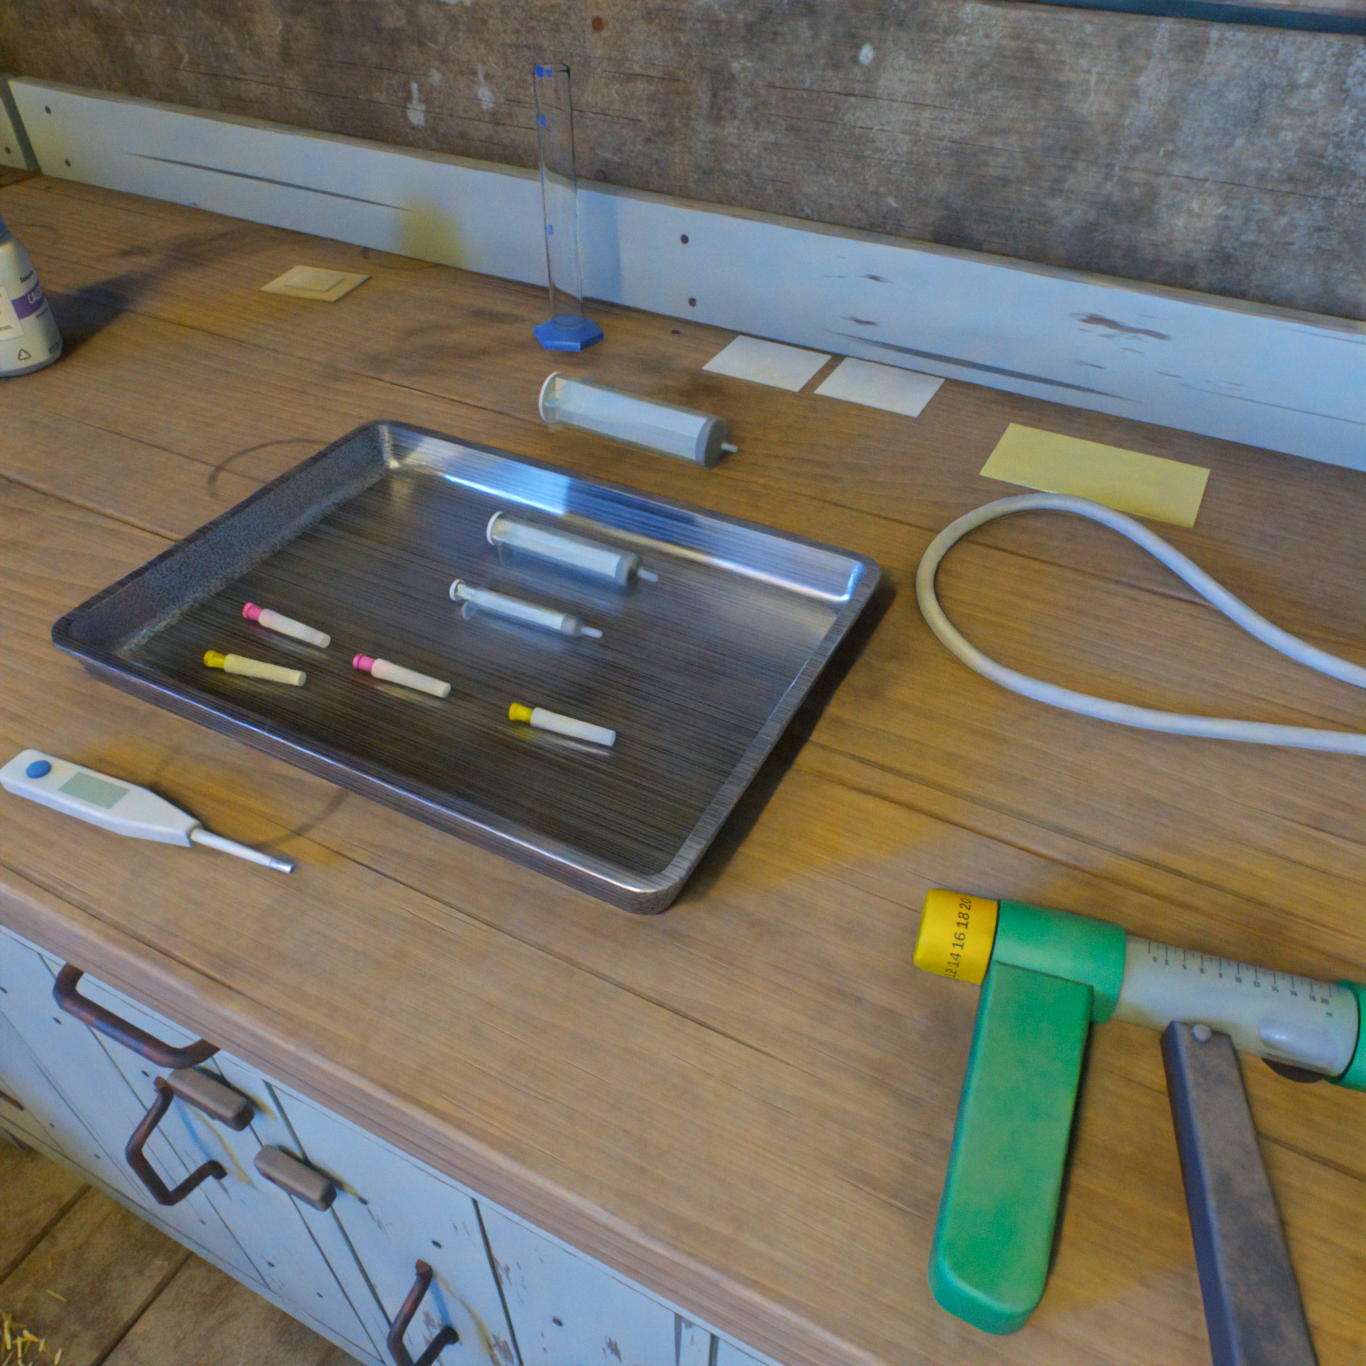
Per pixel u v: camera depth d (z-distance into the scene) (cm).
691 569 55.1
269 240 89.6
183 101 91.6
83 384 70.0
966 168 66.6
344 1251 75.0
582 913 39.6
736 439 65.9
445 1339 73.2
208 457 63.4
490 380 71.3
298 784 44.2
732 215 72.5
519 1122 33.7
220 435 65.4
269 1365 107.5
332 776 43.0
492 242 82.6
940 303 69.5
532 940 38.7
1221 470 63.9
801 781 44.7
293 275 83.7
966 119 64.9
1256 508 60.9
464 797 43.2
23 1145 122.3
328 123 86.2
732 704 47.5
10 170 102.1
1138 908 40.1
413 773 44.2
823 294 72.8
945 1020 36.5
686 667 49.4
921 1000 37.1
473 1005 36.7
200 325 77.0
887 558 56.7
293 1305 100.5
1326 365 61.4
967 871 41.3
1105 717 47.3
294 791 43.9
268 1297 104.3
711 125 72.2
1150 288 63.9
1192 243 63.3
